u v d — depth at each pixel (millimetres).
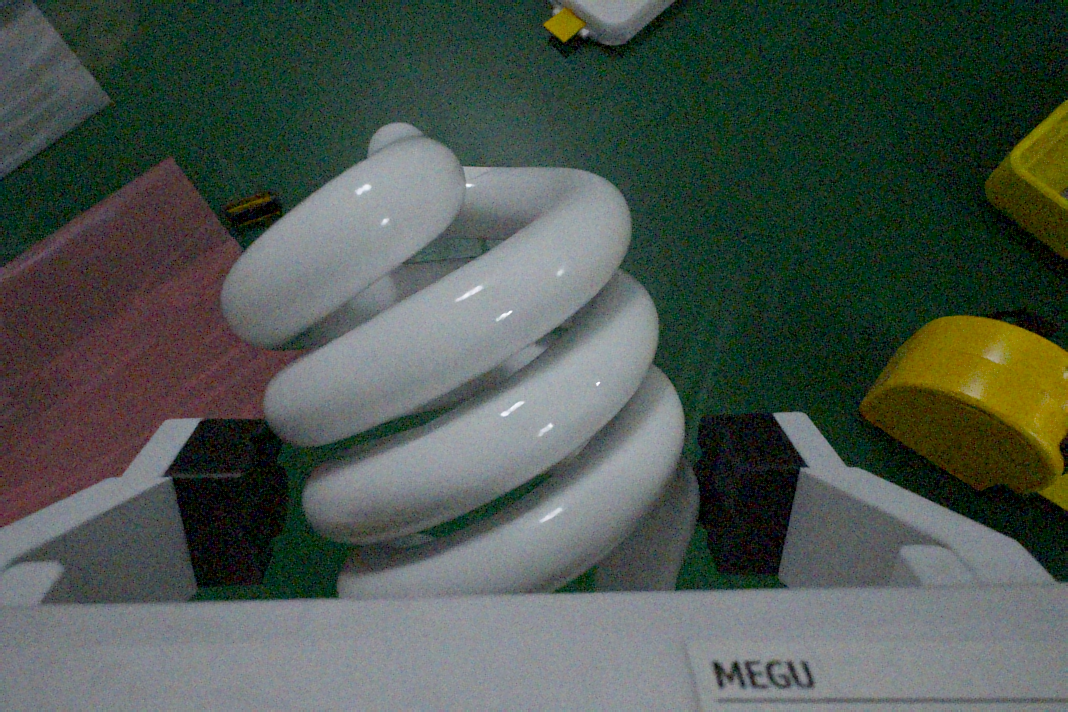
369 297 115
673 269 267
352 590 96
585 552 86
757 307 259
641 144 284
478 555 85
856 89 283
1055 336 248
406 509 84
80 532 82
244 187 292
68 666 54
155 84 312
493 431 81
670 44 297
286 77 307
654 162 281
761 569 104
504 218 114
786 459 98
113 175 299
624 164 281
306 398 84
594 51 299
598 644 57
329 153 294
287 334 88
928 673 55
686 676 55
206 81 310
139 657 55
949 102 278
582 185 95
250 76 309
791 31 294
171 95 309
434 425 85
